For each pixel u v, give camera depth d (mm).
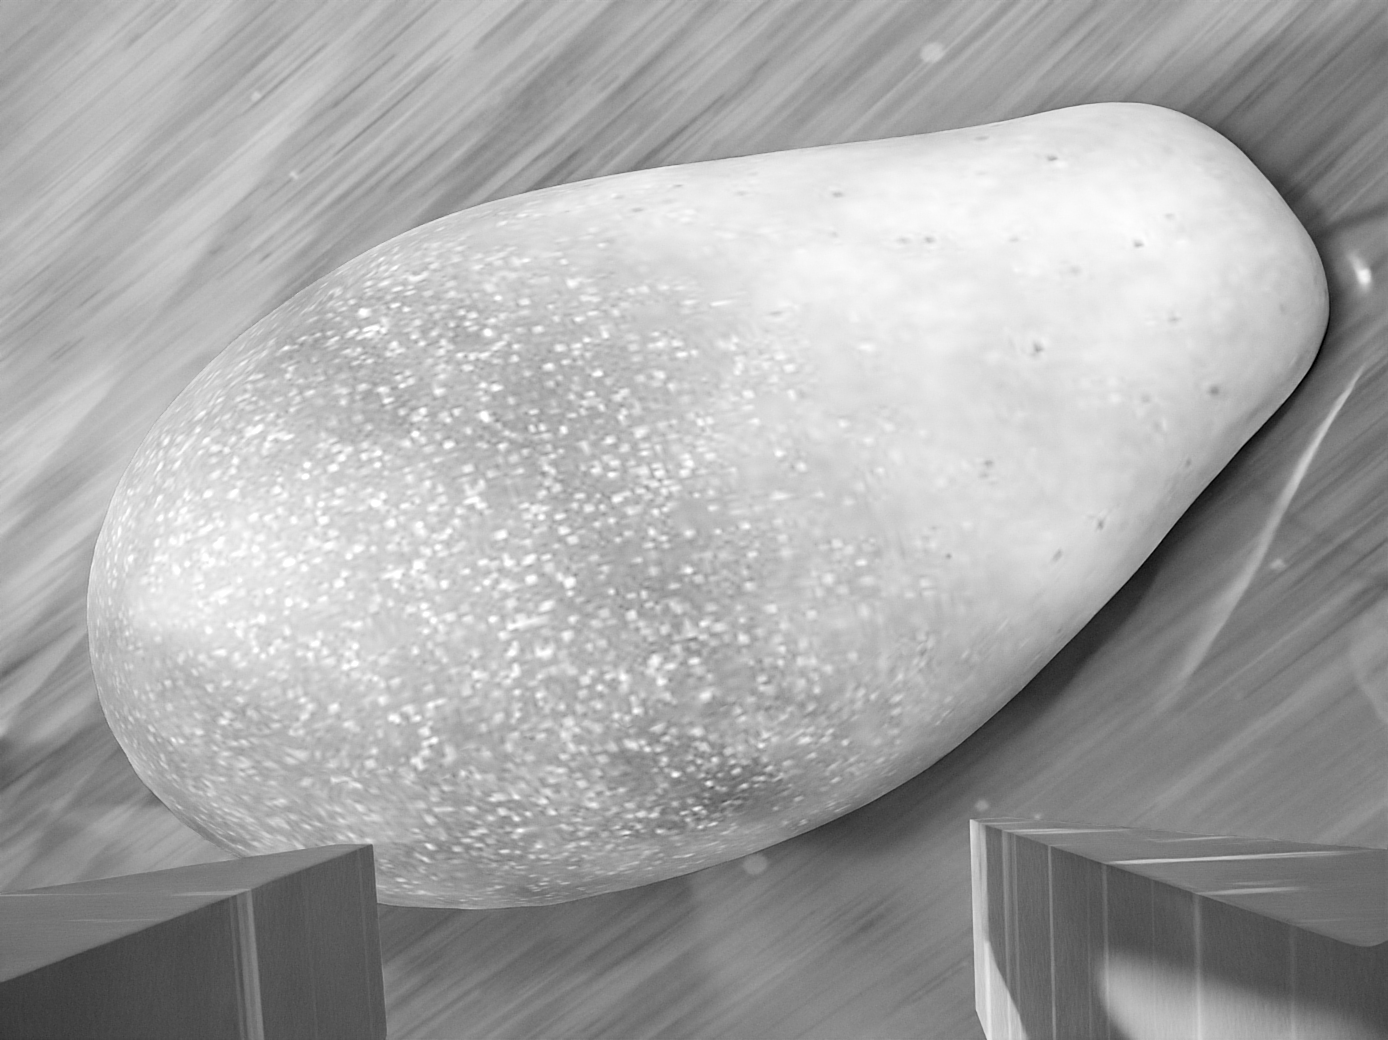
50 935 107
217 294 347
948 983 306
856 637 274
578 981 323
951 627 278
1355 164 295
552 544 268
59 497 354
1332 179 296
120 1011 105
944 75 313
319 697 276
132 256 352
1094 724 302
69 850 350
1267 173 298
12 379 358
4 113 361
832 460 271
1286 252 285
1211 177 285
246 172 347
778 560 269
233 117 348
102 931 108
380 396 275
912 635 276
